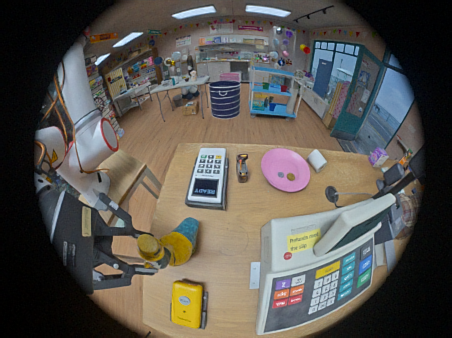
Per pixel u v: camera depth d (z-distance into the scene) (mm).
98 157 200
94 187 223
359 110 1336
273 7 1182
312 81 3013
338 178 330
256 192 322
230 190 328
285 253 139
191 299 118
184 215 281
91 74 764
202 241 241
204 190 286
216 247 232
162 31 2362
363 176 319
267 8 1275
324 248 106
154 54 2976
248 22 2327
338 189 302
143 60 3226
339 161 381
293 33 2131
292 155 385
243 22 2346
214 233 254
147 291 126
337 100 1783
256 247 229
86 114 137
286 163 377
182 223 221
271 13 1543
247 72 4049
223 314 112
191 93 2832
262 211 287
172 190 327
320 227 158
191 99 2996
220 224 269
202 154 361
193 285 147
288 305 92
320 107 2292
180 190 328
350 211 91
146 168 369
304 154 407
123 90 2566
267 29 2468
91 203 212
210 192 283
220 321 96
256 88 1899
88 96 133
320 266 128
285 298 103
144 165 357
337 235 91
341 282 86
